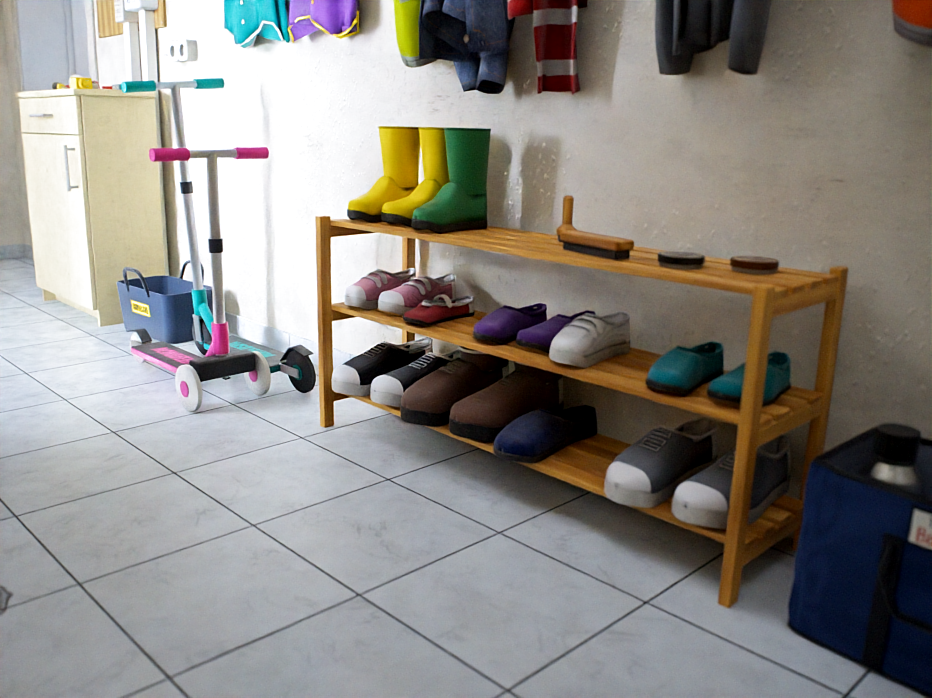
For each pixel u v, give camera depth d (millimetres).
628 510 1653
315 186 2459
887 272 1356
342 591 1346
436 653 1192
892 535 1107
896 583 1113
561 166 1801
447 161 1810
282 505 1643
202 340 2644
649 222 1667
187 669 1141
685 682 1136
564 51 1741
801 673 1157
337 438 1998
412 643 1214
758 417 1250
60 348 2716
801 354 1485
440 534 1542
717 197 1552
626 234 1711
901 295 1346
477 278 2040
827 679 1143
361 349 2426
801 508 1448
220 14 2686
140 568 1397
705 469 1421
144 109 2961
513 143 1888
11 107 4304
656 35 1491
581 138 1752
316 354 2583
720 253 1567
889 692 1116
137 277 3067
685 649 1210
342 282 2439
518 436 1614
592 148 1736
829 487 1173
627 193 1693
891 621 1127
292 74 2453
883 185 1338
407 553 1471
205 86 2481
